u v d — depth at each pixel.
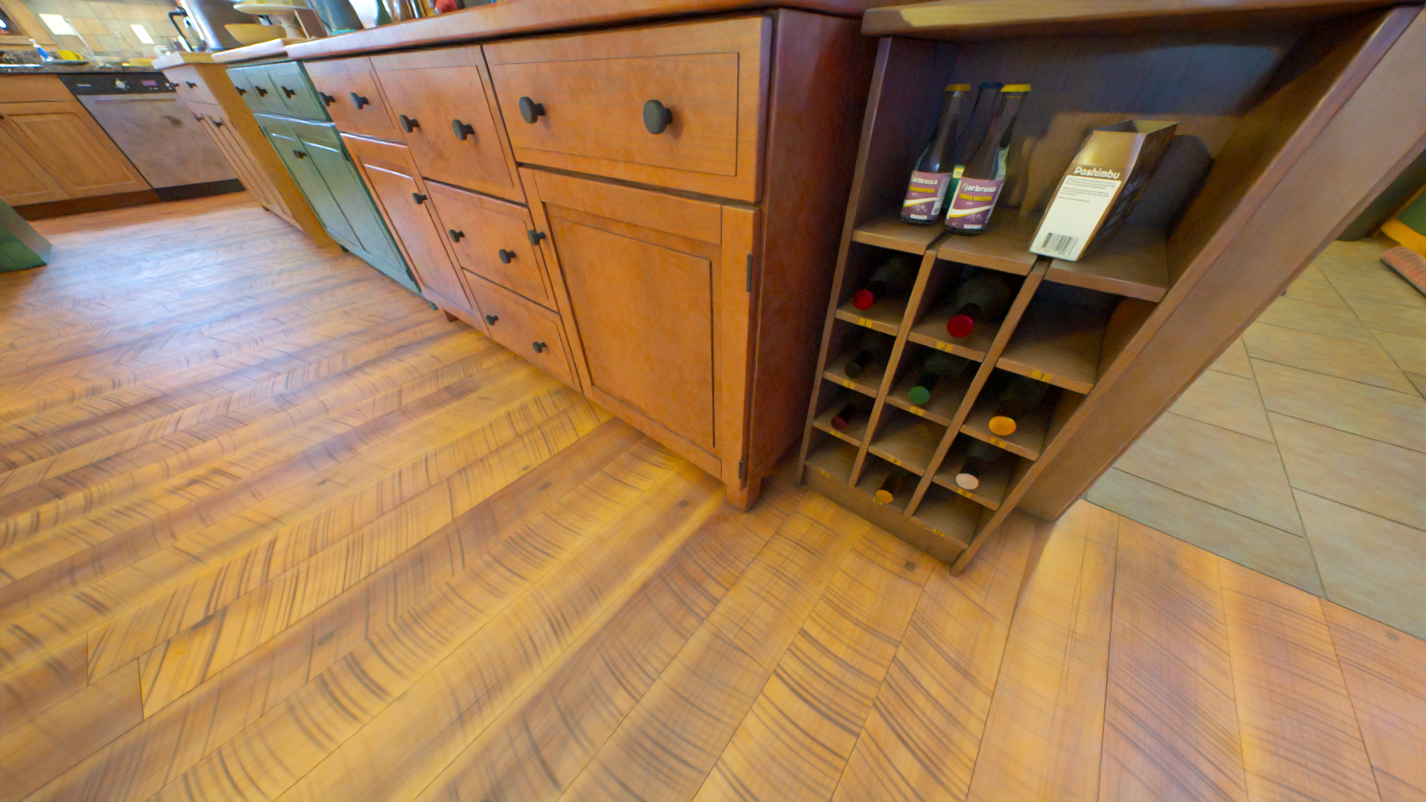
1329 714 0.651
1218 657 0.716
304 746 0.637
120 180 3.363
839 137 0.565
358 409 1.289
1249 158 0.402
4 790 0.602
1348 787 0.585
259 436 1.197
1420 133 0.435
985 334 0.614
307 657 0.736
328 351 1.569
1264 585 0.814
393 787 0.599
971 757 0.616
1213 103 0.507
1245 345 1.512
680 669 0.713
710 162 0.497
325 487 1.043
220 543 0.920
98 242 2.701
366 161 1.298
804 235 0.605
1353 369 1.384
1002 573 0.841
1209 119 0.515
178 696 0.691
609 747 0.631
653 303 0.725
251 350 1.583
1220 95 0.501
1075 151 0.603
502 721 0.658
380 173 1.261
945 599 0.801
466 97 0.750
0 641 0.764
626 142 0.565
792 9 0.398
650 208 0.605
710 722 0.654
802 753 0.623
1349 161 0.469
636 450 1.131
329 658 0.734
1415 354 1.450
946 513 0.827
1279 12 0.321
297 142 1.739
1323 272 2.032
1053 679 0.694
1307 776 0.595
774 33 0.401
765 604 0.798
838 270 0.646
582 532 0.930
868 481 0.894
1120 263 0.483
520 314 1.126
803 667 0.713
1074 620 0.767
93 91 3.113
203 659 0.735
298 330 1.705
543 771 0.610
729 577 0.842
